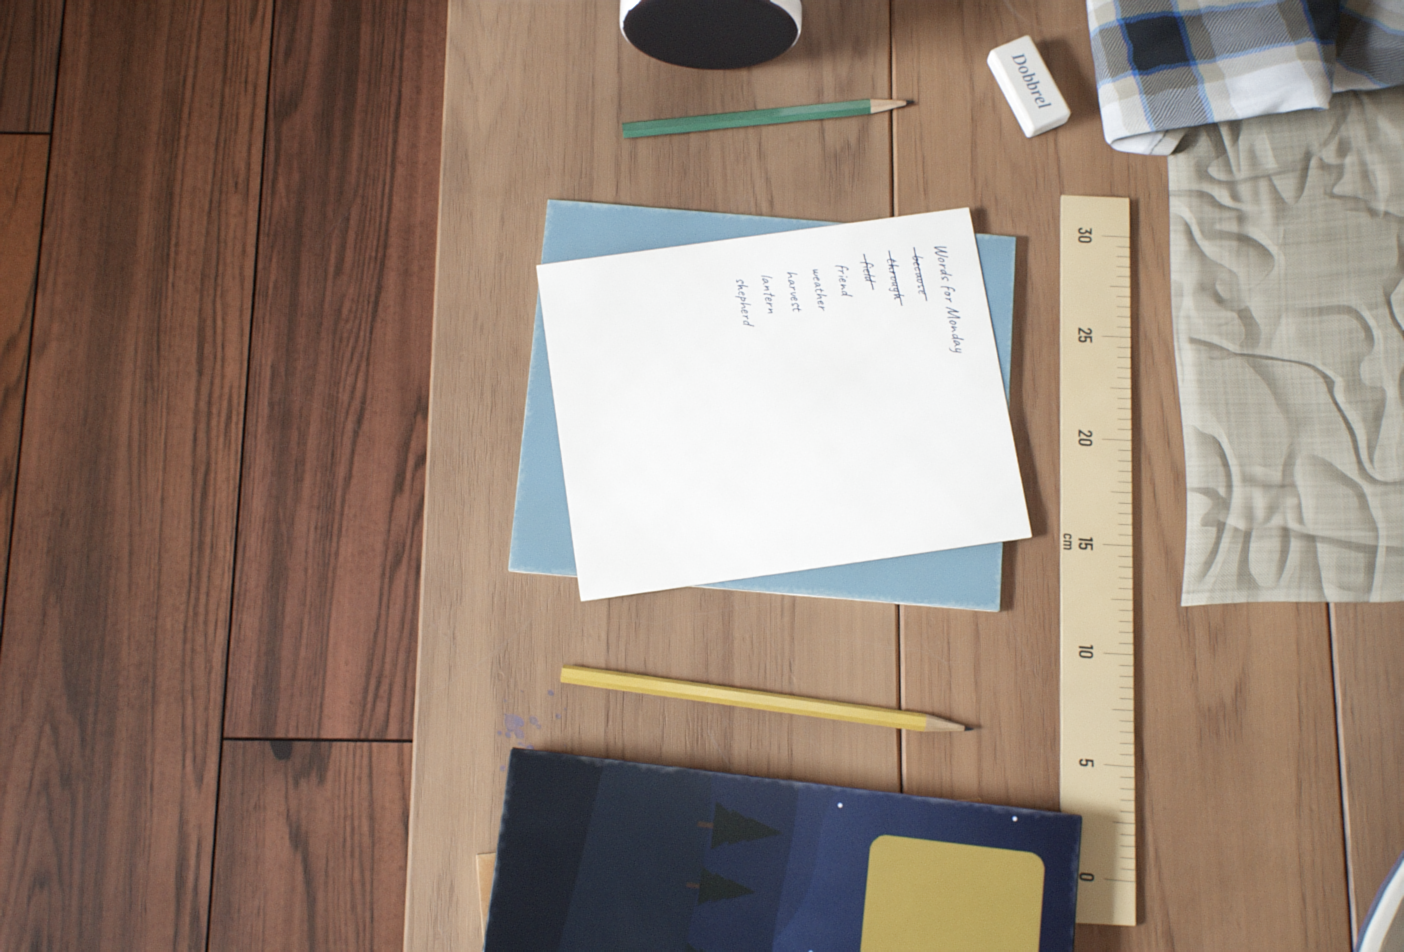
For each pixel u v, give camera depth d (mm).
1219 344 753
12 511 1507
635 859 691
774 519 731
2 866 1440
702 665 722
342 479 1515
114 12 1611
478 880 698
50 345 1540
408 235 1566
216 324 1545
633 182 769
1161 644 726
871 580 726
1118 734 714
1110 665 720
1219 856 707
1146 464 743
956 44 785
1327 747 717
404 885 1440
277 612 1489
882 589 726
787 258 757
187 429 1524
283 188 1574
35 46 1603
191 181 1575
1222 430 744
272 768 1460
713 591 729
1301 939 700
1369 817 711
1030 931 686
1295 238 764
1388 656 725
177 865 1442
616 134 774
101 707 1470
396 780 1459
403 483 1515
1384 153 774
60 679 1475
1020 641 725
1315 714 720
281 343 1542
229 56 1602
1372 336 753
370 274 1557
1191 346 752
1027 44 773
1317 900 703
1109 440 742
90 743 1463
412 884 701
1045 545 734
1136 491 740
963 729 713
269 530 1505
